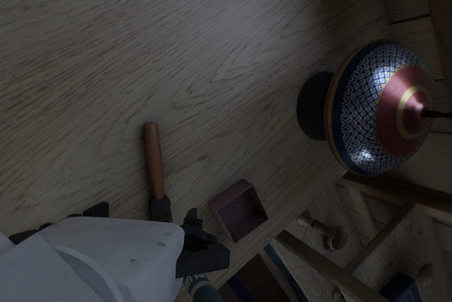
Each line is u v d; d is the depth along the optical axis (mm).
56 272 106
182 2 317
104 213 290
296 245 694
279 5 368
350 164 334
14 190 283
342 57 428
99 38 290
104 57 295
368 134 303
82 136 300
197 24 328
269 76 381
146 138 315
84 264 134
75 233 187
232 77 359
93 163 310
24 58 267
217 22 338
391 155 321
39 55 271
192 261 200
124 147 320
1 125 269
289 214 442
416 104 299
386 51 307
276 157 411
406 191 660
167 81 327
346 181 800
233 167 384
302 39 392
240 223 404
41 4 264
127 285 139
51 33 272
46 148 288
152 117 327
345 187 885
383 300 500
